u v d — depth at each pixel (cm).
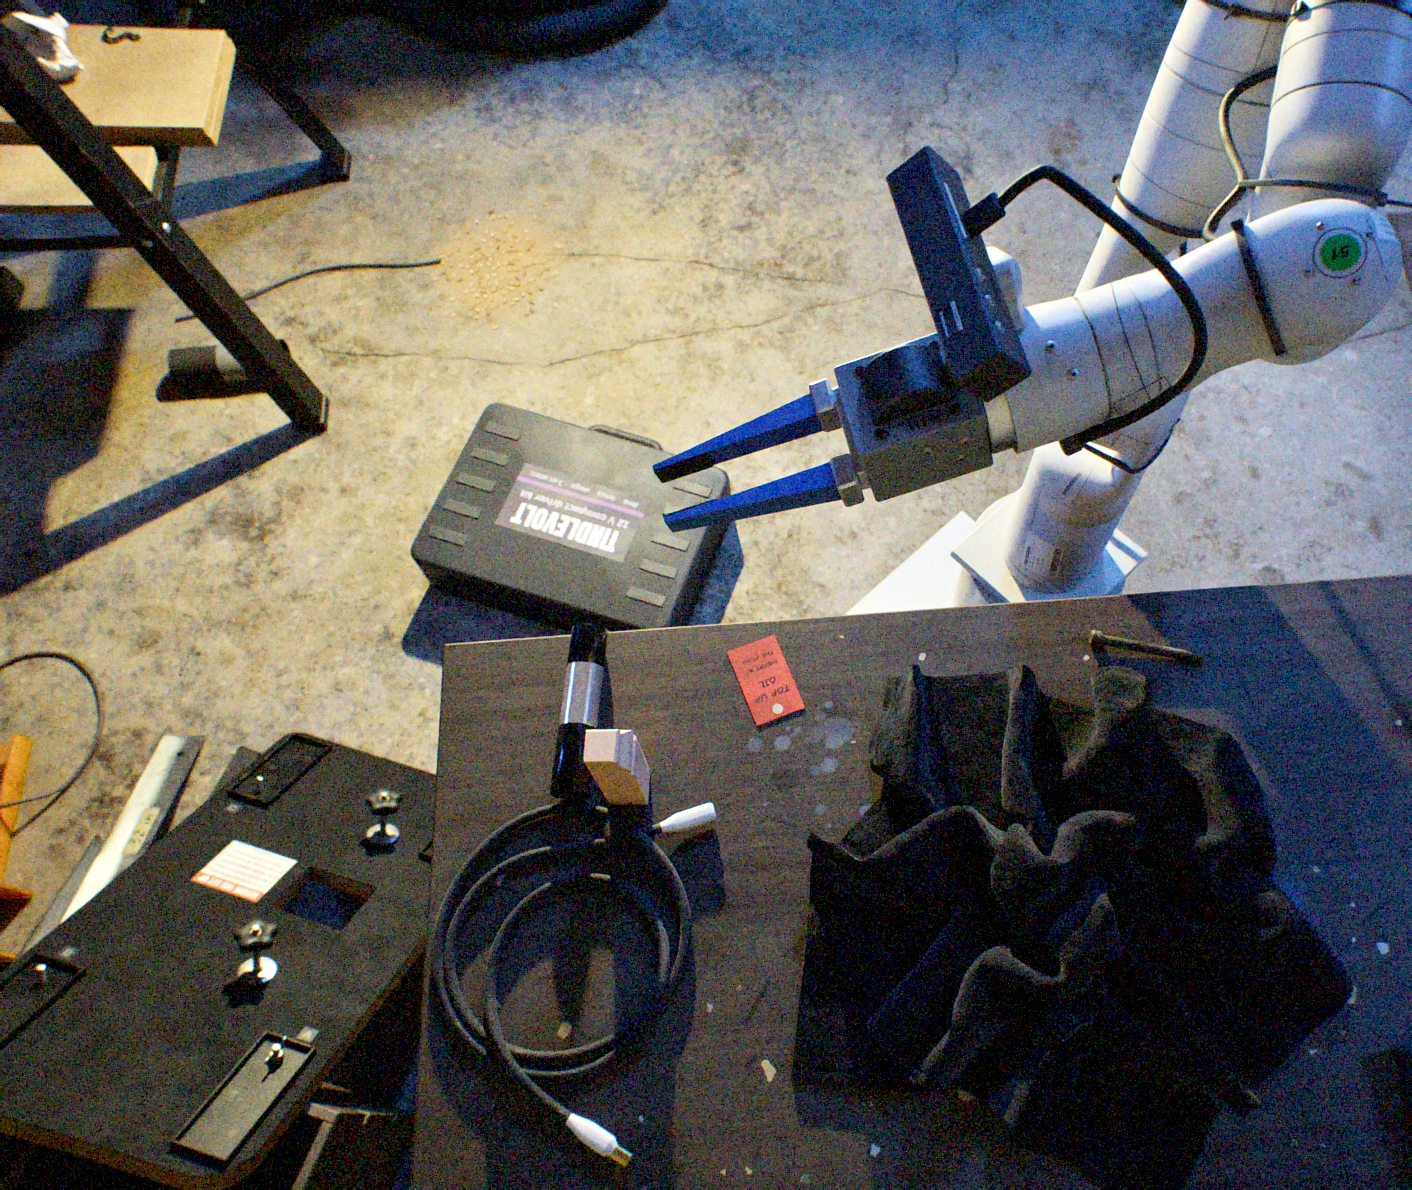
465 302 205.3
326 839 154.3
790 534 187.5
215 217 212.1
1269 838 84.9
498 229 212.0
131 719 173.9
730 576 184.4
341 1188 132.7
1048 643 93.9
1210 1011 82.1
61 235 209.9
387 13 229.3
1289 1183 78.4
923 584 182.8
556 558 172.7
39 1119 117.1
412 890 149.7
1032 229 213.4
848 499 65.4
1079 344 61.8
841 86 227.1
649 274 208.4
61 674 176.6
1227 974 82.4
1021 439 63.7
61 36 160.2
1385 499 191.1
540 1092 79.0
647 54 229.9
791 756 89.8
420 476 191.1
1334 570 185.8
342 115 222.4
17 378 197.7
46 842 166.5
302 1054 127.3
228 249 209.2
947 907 83.4
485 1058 80.2
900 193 56.9
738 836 87.2
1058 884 79.0
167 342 201.1
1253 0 70.7
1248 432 196.1
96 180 152.5
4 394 196.4
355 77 226.3
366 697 175.6
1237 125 74.7
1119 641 92.9
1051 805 87.2
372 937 142.3
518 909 84.2
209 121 164.8
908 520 188.8
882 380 62.1
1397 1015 82.7
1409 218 214.5
